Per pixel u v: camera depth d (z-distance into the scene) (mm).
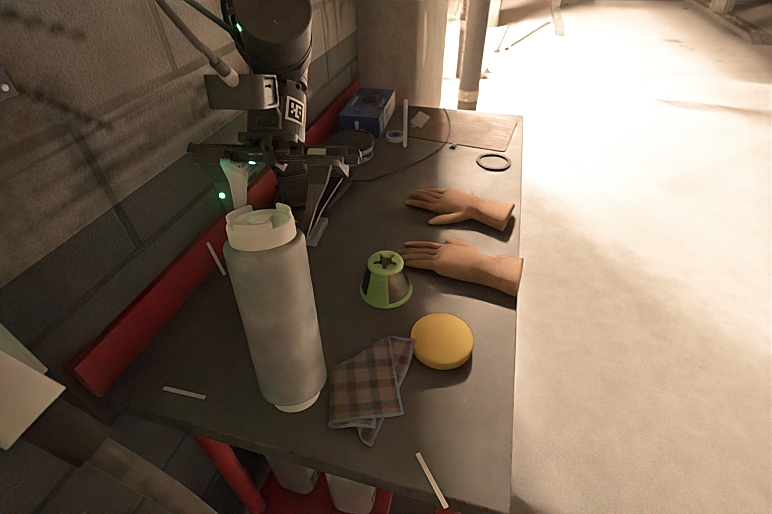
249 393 589
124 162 579
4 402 230
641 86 4039
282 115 378
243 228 341
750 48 4994
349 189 1009
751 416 1452
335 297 731
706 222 2325
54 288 510
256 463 1161
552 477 1308
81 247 536
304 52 360
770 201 2476
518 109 3640
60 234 507
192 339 665
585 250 2156
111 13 524
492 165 1090
